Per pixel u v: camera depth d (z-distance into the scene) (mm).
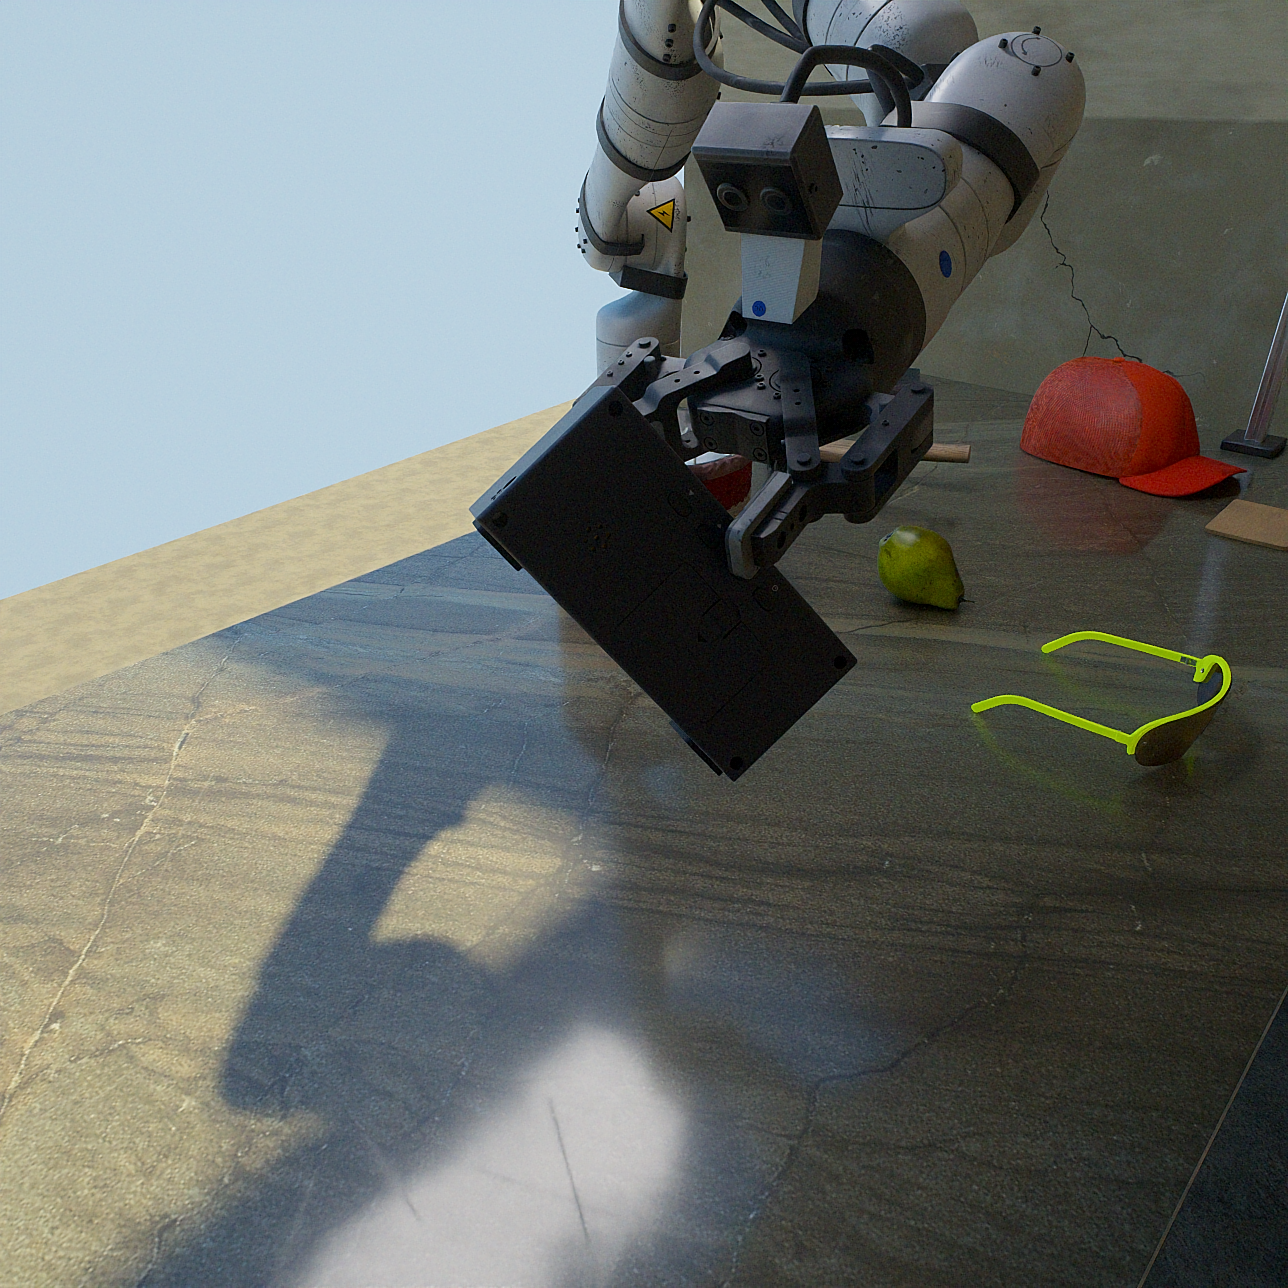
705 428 441
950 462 1275
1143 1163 534
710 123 392
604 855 726
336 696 899
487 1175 527
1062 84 529
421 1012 612
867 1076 575
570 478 377
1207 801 778
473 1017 609
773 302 427
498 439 3761
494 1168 530
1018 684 914
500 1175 527
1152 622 1007
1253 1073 1486
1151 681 918
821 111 2520
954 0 589
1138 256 2233
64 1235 505
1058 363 2409
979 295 2458
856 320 435
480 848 733
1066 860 723
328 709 882
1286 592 1059
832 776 802
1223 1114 567
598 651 963
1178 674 928
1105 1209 513
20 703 2304
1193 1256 1270
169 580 2808
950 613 1024
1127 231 2228
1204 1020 609
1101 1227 506
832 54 422
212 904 688
